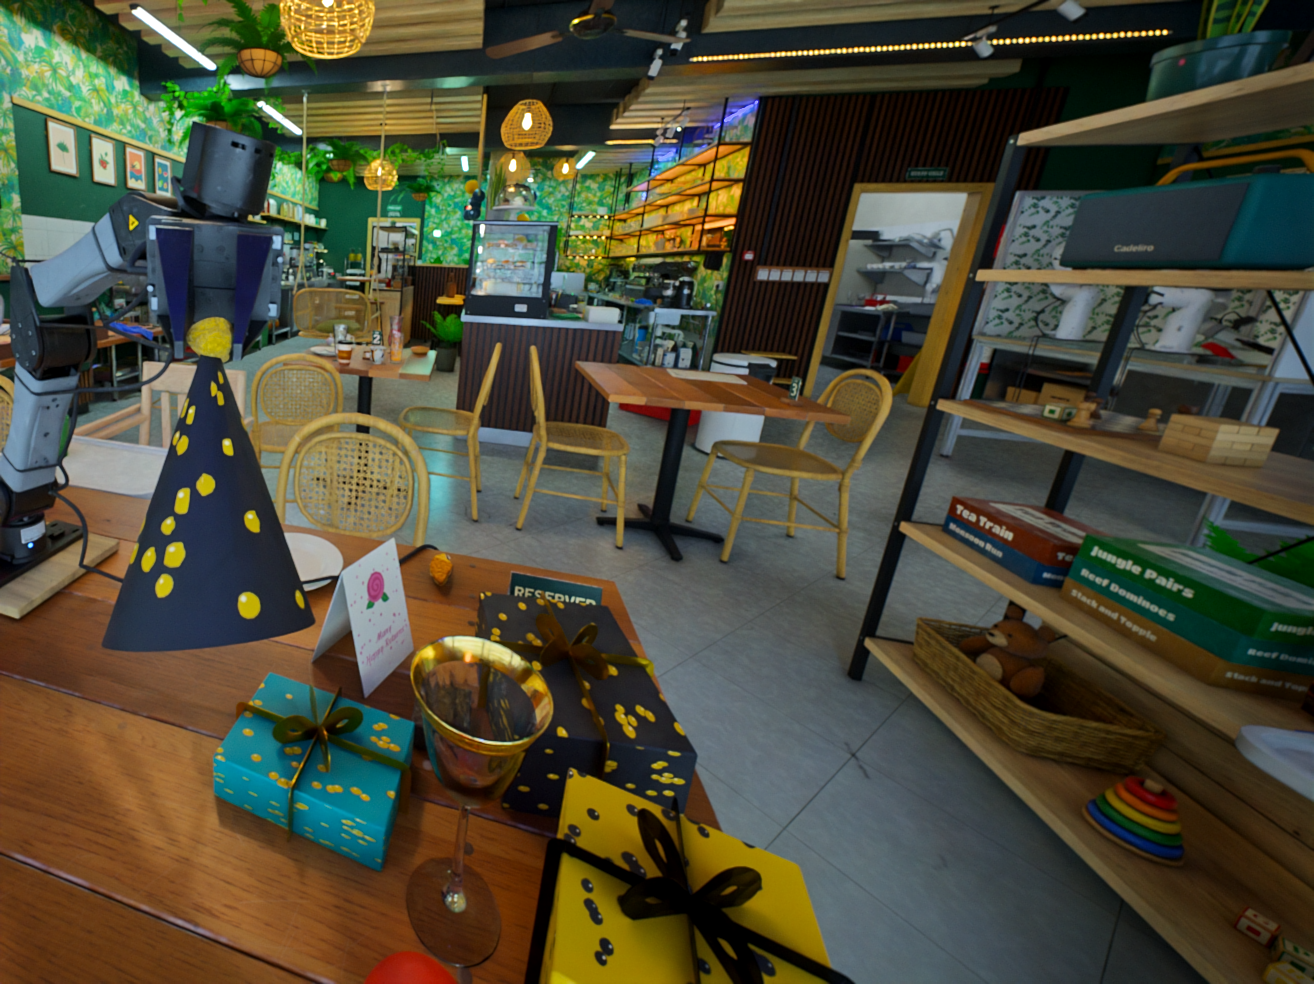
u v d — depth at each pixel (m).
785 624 1.920
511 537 2.470
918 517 2.836
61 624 0.697
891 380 6.756
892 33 3.684
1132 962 0.990
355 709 0.496
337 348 2.512
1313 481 0.911
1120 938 1.026
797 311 5.469
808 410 1.976
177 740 0.536
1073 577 1.159
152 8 3.810
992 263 4.975
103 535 0.923
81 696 0.586
